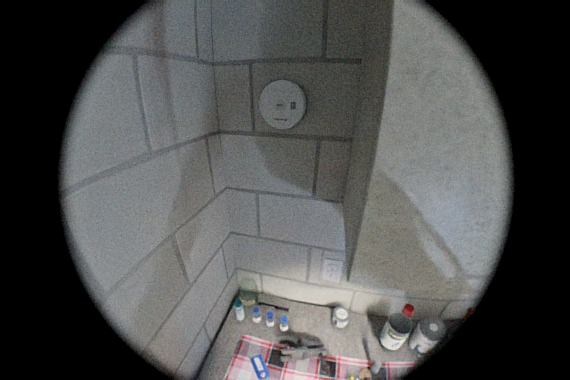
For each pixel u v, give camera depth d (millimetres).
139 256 380
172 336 481
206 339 660
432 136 238
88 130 260
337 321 743
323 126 562
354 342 693
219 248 724
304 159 614
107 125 292
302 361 635
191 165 525
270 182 673
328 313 811
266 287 896
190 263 556
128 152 340
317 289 826
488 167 232
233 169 686
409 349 642
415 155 252
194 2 431
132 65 316
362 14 432
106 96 281
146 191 390
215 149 631
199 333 617
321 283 806
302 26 473
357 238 325
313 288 829
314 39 480
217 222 691
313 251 747
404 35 203
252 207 731
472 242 278
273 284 876
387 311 793
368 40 372
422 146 246
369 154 295
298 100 508
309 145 593
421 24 192
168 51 392
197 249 586
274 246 783
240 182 700
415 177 263
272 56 519
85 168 263
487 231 265
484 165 233
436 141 239
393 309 781
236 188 716
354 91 509
